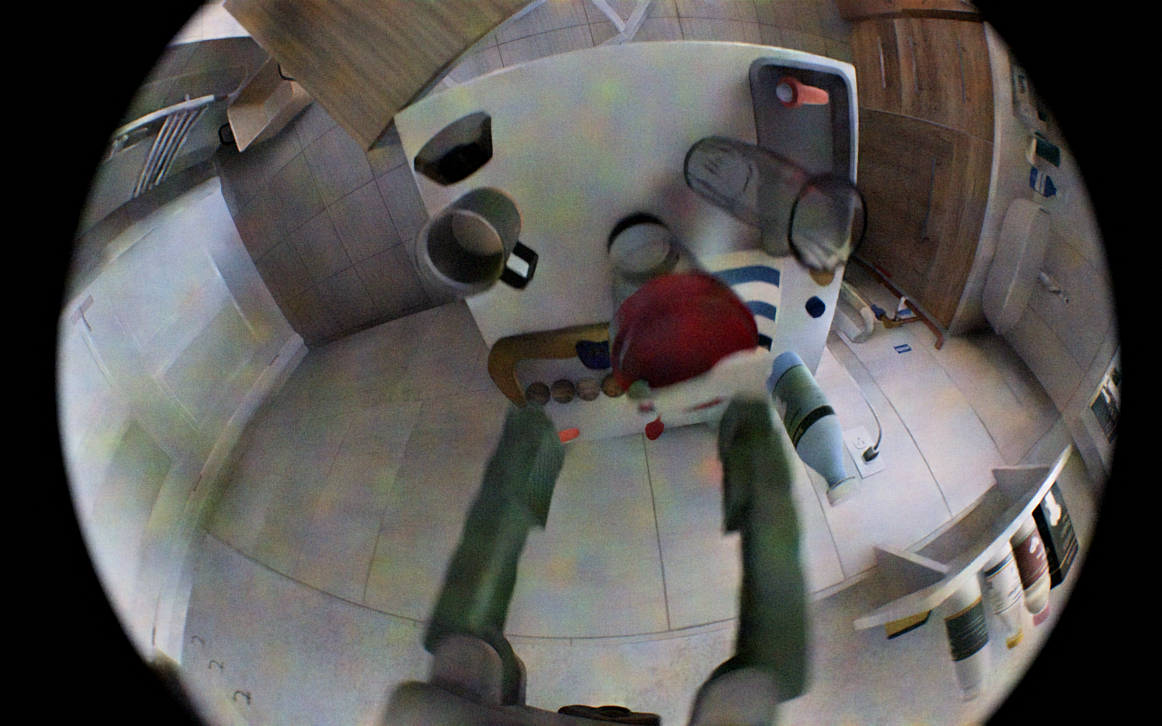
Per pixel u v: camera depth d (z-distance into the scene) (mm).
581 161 297
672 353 188
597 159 296
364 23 159
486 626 67
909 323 691
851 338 656
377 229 1083
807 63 177
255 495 707
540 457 111
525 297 409
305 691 261
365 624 419
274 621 382
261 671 255
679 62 218
